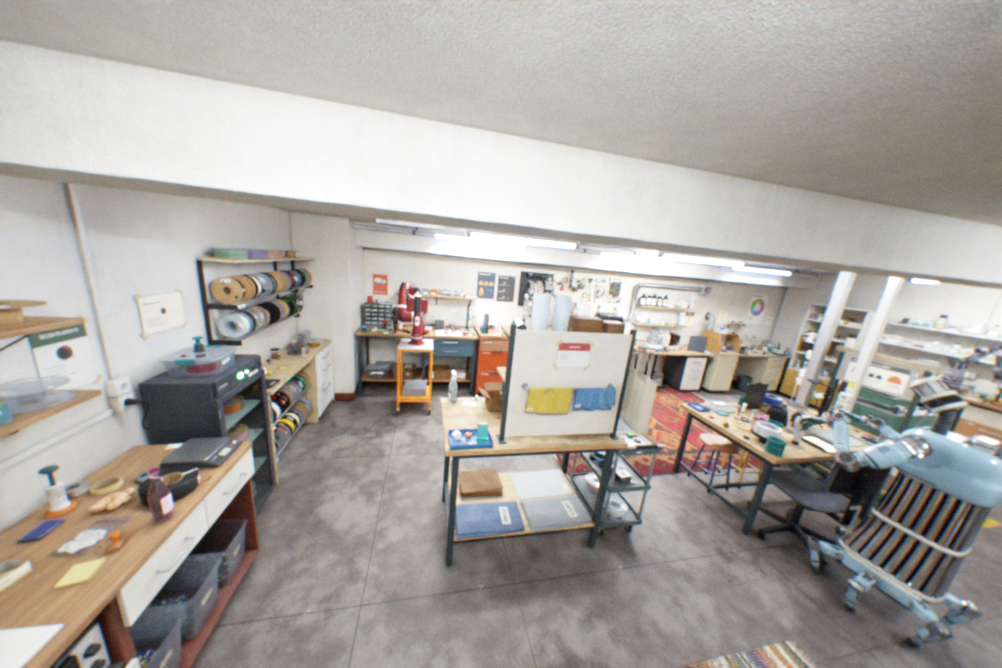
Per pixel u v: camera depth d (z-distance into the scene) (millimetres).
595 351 1882
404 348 3655
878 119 584
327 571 1933
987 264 1315
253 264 2780
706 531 2513
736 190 987
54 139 643
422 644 1616
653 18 402
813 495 2321
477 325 4924
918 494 1839
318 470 2788
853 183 934
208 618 1551
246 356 2189
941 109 536
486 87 599
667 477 3143
